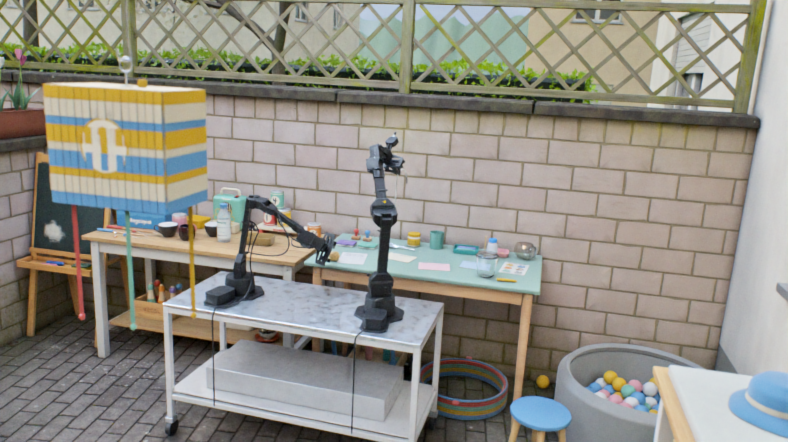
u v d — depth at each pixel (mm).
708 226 3055
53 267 3470
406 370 3481
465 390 3298
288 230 3416
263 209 2652
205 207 3697
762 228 2720
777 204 2577
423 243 3374
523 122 3158
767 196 2700
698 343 3186
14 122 3474
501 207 3281
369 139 3369
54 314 3890
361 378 2705
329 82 3459
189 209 1544
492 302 3400
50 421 2841
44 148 3680
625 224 3146
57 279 3881
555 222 3228
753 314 2721
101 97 1377
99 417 2892
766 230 2670
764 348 2555
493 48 3223
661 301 3185
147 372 3317
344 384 2647
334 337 2451
